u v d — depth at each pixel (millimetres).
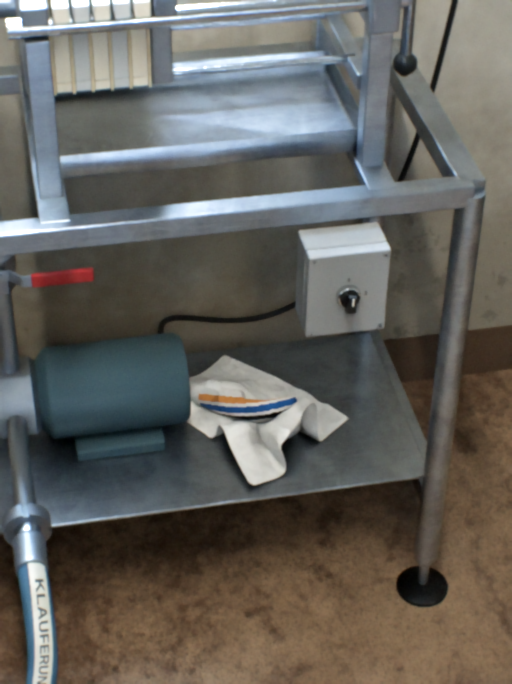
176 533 2269
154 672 2054
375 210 1708
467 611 2150
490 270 2451
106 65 1635
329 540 2261
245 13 1589
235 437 2079
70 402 2014
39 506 1859
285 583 2190
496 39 2170
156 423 2072
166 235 1670
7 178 2150
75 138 1789
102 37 1613
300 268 1712
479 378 2578
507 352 2572
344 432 2133
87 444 2078
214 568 2212
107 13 1540
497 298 2494
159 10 1550
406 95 1899
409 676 2054
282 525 2286
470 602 2164
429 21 2127
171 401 2043
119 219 1652
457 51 2169
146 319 2369
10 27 1546
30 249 1644
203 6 1581
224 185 2235
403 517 2303
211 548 2245
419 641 2104
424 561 2125
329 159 2244
